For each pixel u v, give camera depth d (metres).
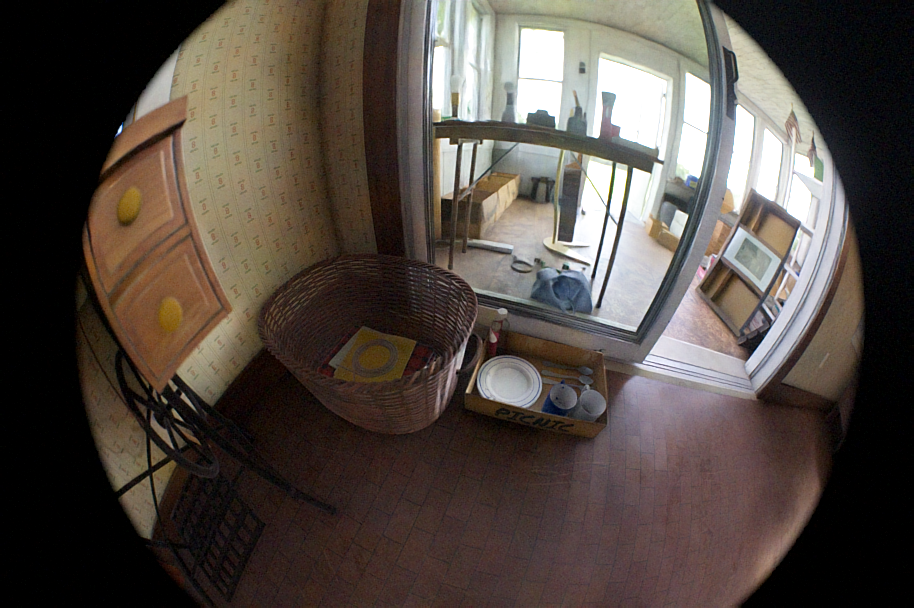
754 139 0.882
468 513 0.452
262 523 0.236
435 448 0.581
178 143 0.054
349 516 0.410
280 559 0.255
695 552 0.226
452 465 0.547
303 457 0.504
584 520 0.417
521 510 0.456
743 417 0.525
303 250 0.714
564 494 0.479
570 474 0.520
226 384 0.476
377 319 0.900
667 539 0.306
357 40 0.341
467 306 0.619
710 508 0.319
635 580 0.242
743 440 0.449
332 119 0.545
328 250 0.834
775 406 0.488
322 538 0.346
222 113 0.222
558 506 0.456
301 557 0.285
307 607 0.167
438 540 0.395
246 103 0.273
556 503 0.462
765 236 0.713
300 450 0.518
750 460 0.369
